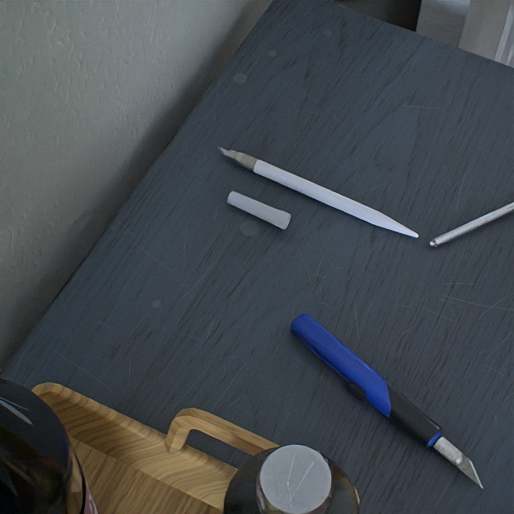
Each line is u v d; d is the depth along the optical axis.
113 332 0.576
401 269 0.608
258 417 0.548
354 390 0.550
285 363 0.568
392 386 0.549
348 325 0.584
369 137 0.668
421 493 0.526
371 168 0.653
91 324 0.579
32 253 0.600
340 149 0.661
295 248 0.614
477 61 0.713
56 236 0.622
